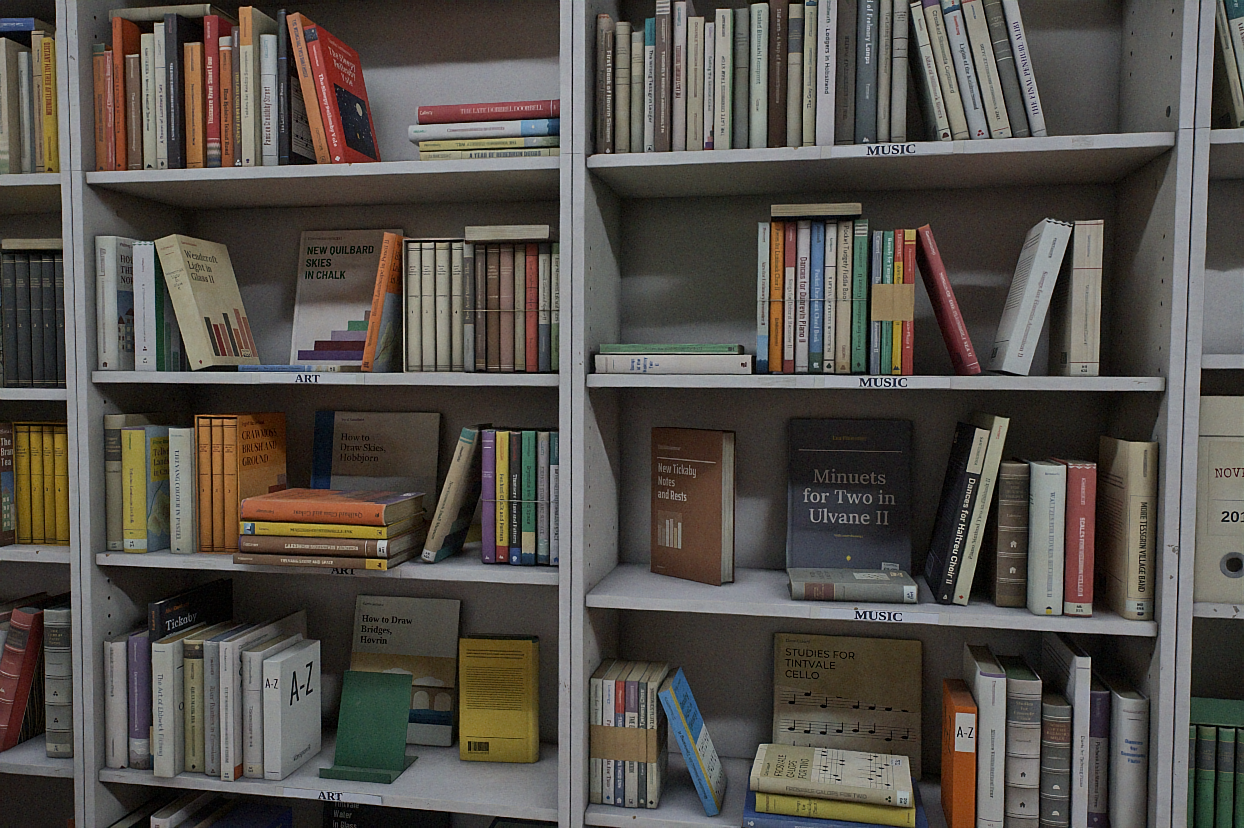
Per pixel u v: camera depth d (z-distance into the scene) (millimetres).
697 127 1431
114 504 1638
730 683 1703
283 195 1687
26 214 1916
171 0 1775
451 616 1770
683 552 1582
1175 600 1310
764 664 1690
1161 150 1321
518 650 1663
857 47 1396
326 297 1766
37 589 1953
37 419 1934
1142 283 1413
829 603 1425
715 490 1530
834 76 1383
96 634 1633
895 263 1389
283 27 1547
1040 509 1356
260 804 1773
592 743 1510
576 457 1454
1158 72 1365
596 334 1524
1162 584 1313
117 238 1616
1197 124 1277
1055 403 1582
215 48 1573
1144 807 1359
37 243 1636
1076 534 1347
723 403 1681
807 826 1392
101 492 1639
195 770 1629
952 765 1403
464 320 1519
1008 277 1586
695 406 1690
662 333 1695
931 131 1423
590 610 1503
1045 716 1378
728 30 1409
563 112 1432
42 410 1931
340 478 1787
